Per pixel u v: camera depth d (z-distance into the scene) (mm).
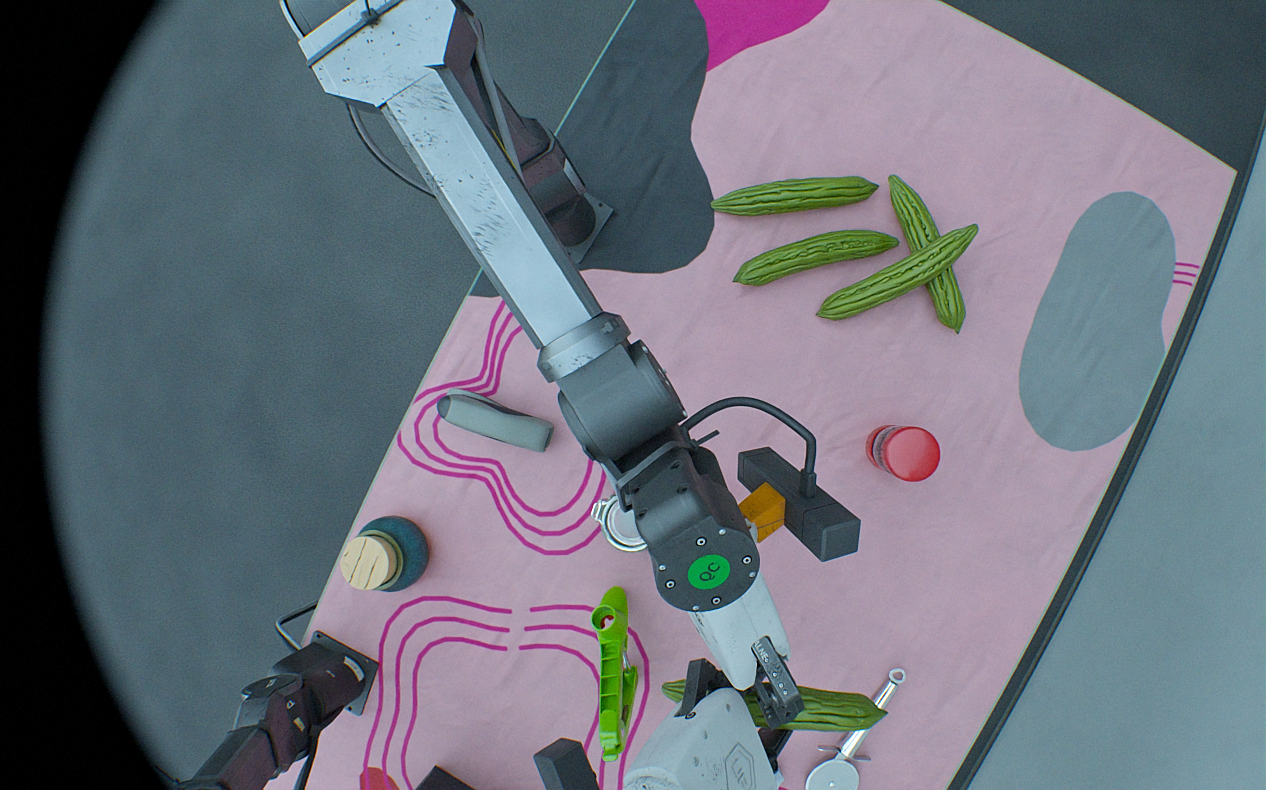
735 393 706
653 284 711
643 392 330
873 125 716
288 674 600
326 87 284
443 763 693
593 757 693
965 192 712
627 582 700
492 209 309
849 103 717
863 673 694
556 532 702
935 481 701
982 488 700
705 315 710
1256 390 1124
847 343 707
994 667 693
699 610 333
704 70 720
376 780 693
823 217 712
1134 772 960
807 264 683
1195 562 1081
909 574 697
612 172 716
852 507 701
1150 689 1030
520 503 704
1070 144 713
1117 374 703
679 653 696
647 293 711
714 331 709
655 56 721
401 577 656
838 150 715
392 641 699
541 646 698
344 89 285
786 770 690
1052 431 702
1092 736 1104
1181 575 1100
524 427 659
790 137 716
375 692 697
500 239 313
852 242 677
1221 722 848
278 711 538
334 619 701
